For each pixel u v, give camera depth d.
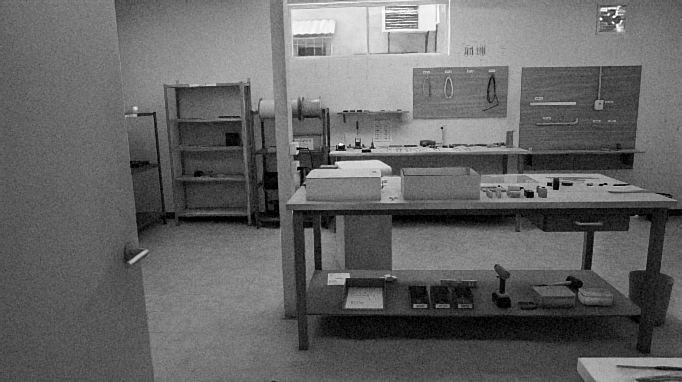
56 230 0.991
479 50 5.296
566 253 4.280
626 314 2.619
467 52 5.309
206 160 5.760
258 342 2.831
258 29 5.419
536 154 5.454
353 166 3.756
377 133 5.554
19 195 0.881
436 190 2.537
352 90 5.479
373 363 2.577
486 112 5.400
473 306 2.739
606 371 1.070
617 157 5.395
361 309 2.766
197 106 5.640
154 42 5.528
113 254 1.224
